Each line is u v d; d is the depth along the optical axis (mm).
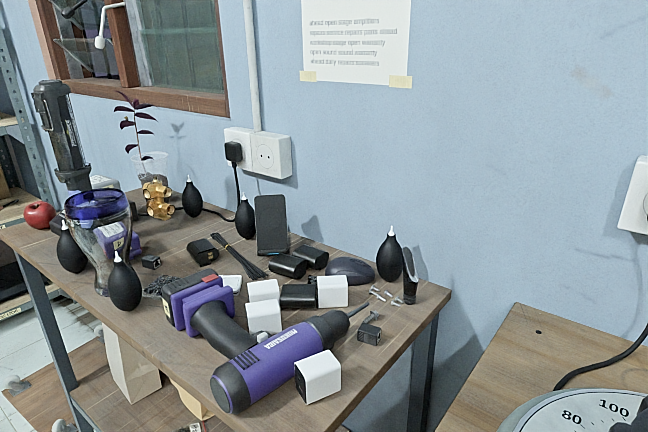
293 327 565
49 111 762
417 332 648
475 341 756
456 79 626
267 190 985
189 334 619
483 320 732
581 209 577
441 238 731
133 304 680
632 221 511
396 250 726
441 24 614
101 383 1219
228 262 838
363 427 1050
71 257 779
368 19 682
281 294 676
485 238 679
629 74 497
